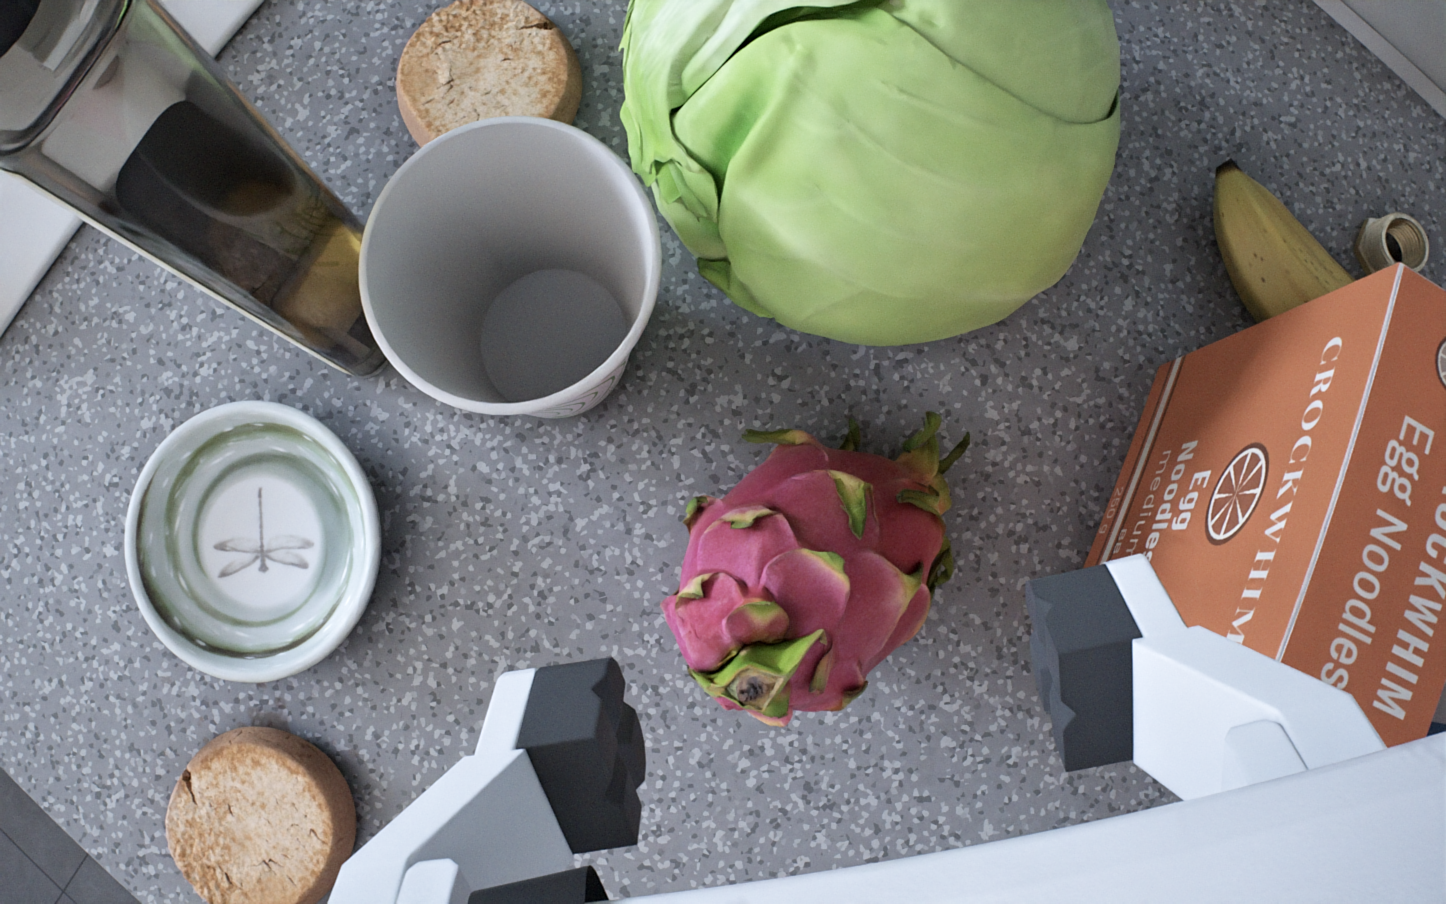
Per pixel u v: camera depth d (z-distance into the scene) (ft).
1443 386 0.761
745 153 0.883
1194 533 0.971
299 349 1.237
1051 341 1.260
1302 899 0.212
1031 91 0.847
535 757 0.382
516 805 0.376
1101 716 0.368
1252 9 1.318
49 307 1.234
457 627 1.208
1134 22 1.309
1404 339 0.764
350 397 1.232
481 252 1.116
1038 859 0.248
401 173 0.891
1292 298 1.173
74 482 1.213
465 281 1.127
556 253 1.188
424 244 0.998
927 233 0.884
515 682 0.418
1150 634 0.350
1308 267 1.161
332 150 1.263
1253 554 0.839
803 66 0.836
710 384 1.244
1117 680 0.360
